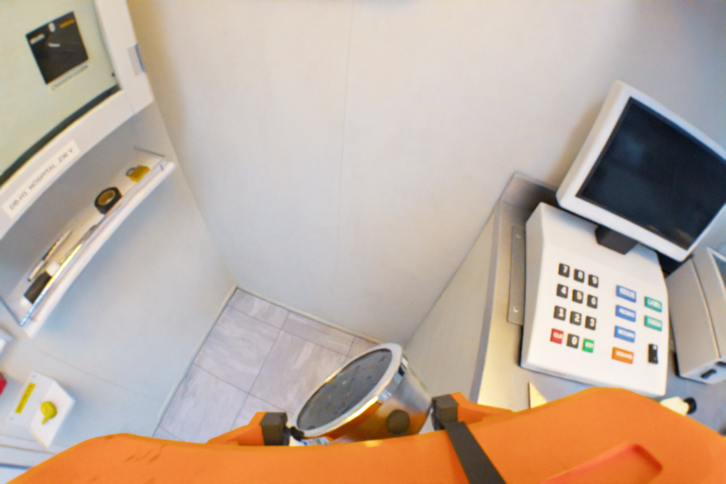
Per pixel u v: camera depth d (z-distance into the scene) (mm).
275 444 111
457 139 452
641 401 67
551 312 321
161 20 414
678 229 289
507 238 434
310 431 108
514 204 479
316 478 65
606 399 77
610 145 272
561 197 342
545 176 439
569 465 53
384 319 1043
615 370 287
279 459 74
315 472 68
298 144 568
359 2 334
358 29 365
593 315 318
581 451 57
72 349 511
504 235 437
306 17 369
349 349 1210
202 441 903
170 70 506
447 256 675
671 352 329
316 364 1156
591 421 68
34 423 376
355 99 456
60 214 432
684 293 345
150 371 836
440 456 70
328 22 368
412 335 1074
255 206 779
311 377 1122
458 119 425
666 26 204
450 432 80
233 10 380
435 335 667
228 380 1066
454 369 428
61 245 421
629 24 228
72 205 457
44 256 387
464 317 486
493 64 344
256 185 709
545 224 380
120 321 671
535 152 416
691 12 173
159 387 897
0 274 314
